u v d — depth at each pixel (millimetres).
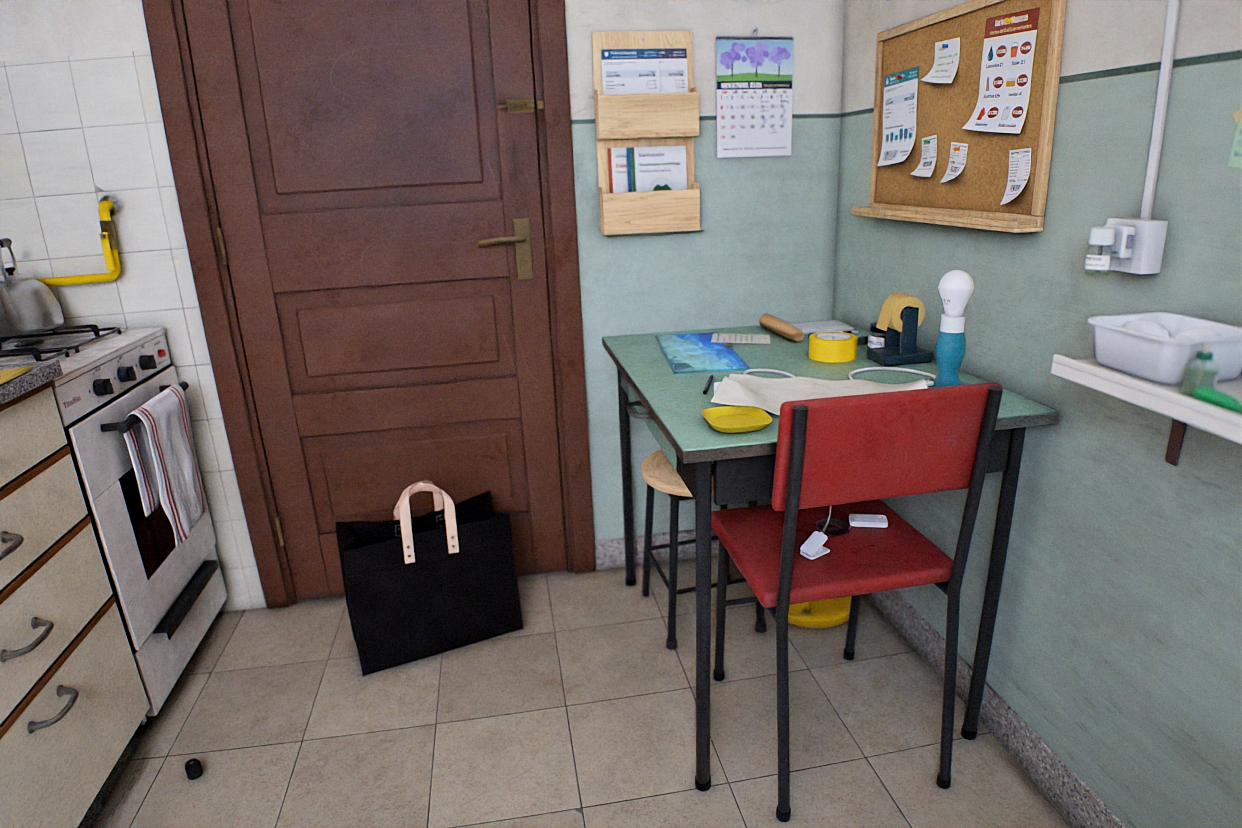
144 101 1667
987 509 1492
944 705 1364
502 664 1834
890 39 1658
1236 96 881
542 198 1895
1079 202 1169
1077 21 1124
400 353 1963
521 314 1980
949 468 1221
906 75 1610
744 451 1169
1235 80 880
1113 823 1189
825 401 1126
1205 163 938
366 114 1767
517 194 1882
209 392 1903
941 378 1328
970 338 1498
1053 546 1306
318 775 1493
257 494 1994
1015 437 1294
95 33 1605
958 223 1403
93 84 1636
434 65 1758
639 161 1887
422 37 1734
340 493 2055
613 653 1860
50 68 1609
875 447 1174
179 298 1818
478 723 1633
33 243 1717
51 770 1189
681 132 1843
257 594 2102
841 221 2017
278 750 1564
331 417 1980
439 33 1738
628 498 2074
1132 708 1143
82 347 1638
